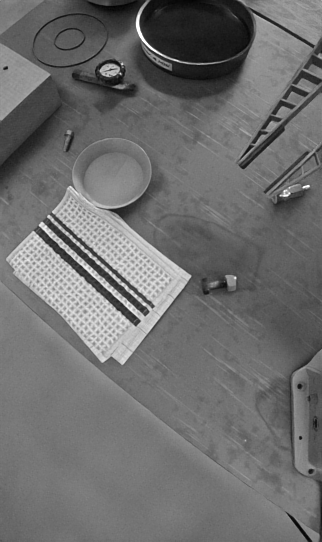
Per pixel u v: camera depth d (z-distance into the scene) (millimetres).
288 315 576
